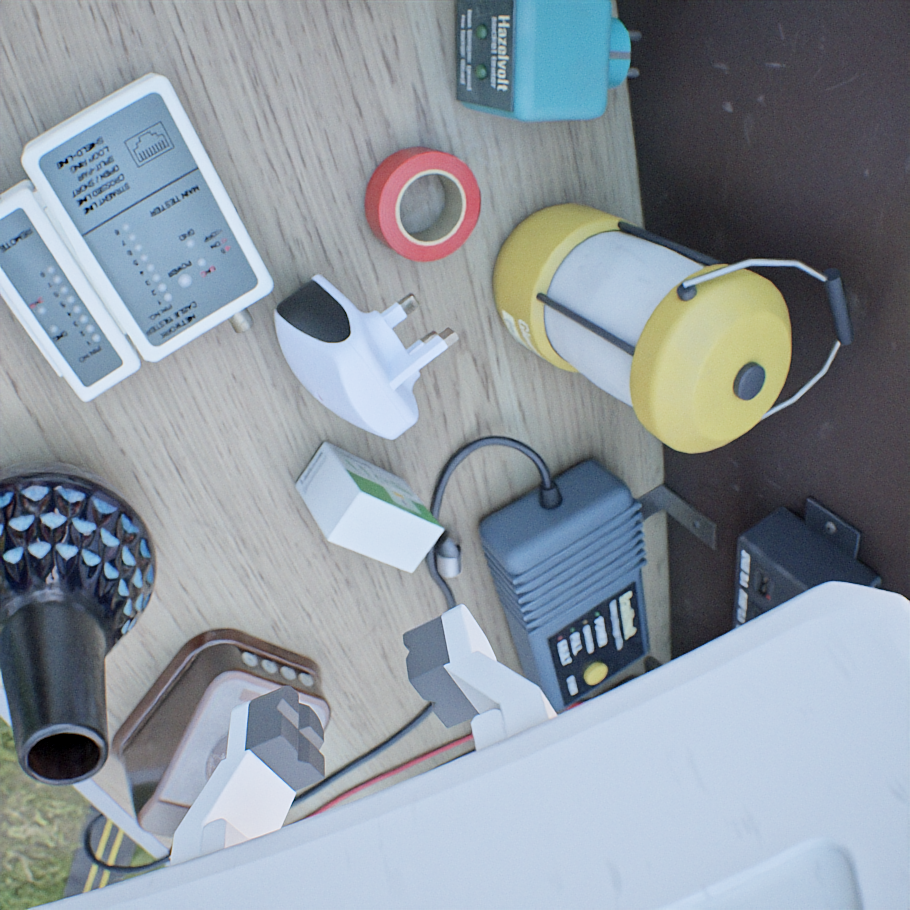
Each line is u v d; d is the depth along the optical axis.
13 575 0.286
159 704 0.436
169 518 0.394
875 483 0.362
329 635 0.487
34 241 0.275
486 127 0.373
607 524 0.479
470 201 0.367
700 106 0.354
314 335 0.314
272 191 0.340
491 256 0.411
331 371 0.305
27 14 0.254
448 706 0.156
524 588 0.470
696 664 0.112
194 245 0.307
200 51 0.294
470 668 0.146
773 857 0.083
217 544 0.416
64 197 0.273
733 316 0.300
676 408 0.314
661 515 0.591
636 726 0.108
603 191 0.424
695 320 0.300
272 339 0.375
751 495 0.472
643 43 0.366
